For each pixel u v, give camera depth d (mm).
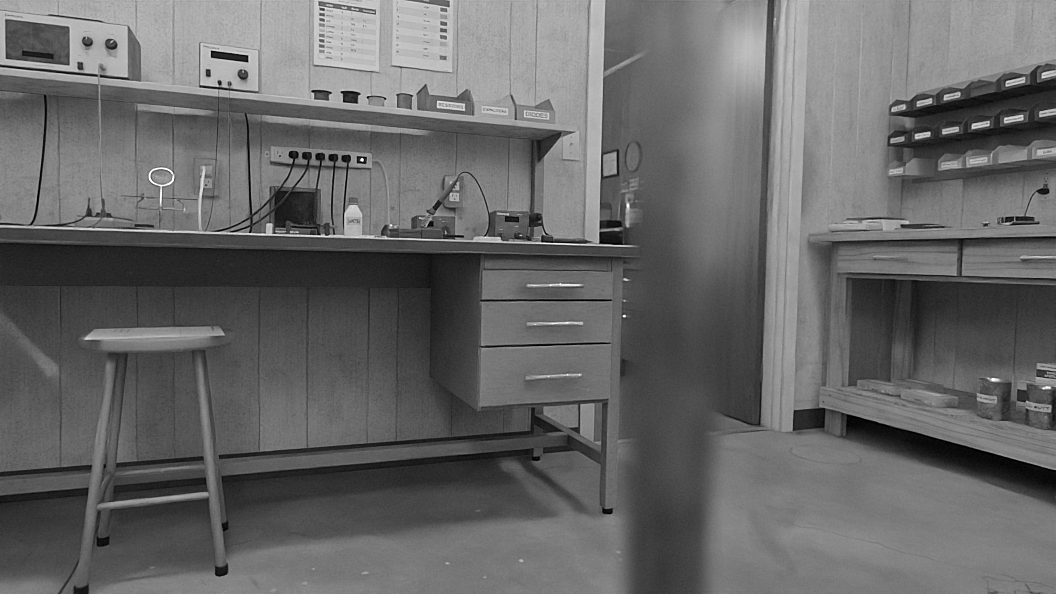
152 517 1922
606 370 1966
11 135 1971
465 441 2132
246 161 2205
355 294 2353
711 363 251
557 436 2235
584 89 2636
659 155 246
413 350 2437
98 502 1502
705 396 249
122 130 2073
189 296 2163
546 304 1886
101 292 2073
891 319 3296
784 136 3046
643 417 253
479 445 2137
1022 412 2545
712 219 247
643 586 254
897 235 2624
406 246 1704
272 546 1748
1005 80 2638
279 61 2227
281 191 2107
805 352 3107
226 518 1927
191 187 2150
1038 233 2150
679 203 244
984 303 2906
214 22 2151
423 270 2346
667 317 246
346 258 2248
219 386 2208
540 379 1846
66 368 2049
